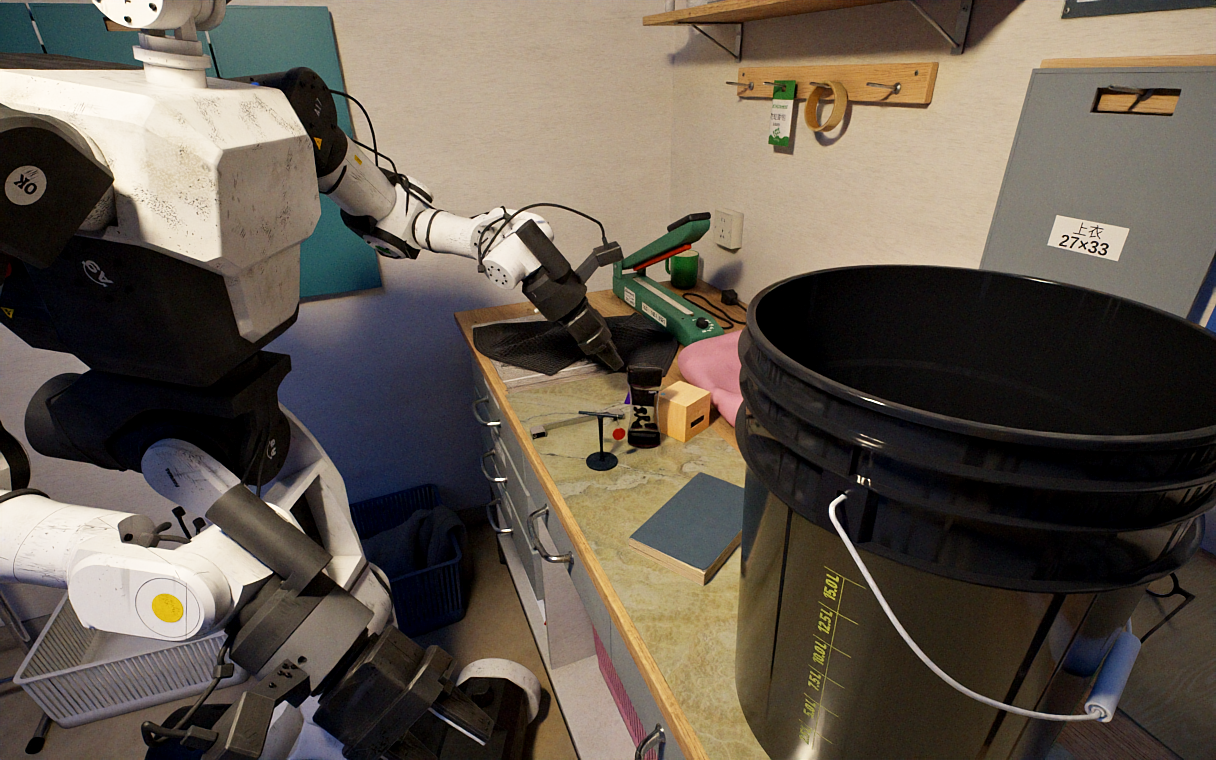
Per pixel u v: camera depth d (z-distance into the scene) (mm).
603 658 1370
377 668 486
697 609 698
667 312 1402
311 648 472
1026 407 541
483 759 1202
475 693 1266
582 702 1378
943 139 996
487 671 1370
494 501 1580
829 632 426
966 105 949
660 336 1411
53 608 1705
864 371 595
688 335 1322
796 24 1252
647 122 1763
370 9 1409
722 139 1571
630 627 679
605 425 1066
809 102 1185
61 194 469
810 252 1344
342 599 507
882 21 1061
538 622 1581
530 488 1158
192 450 729
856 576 390
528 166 1689
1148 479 305
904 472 339
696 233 1284
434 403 1879
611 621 799
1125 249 753
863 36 1104
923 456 327
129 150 518
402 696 486
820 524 384
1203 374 402
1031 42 845
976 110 936
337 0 1379
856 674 424
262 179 632
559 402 1144
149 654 1454
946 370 577
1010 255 888
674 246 1352
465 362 1861
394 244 1048
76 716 1474
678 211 1855
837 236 1258
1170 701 585
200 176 553
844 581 399
